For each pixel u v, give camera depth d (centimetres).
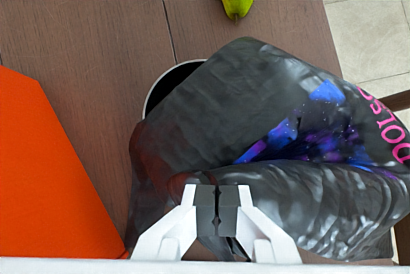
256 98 19.1
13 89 20.8
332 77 21.0
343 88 20.7
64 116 25.4
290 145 21.9
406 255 41.9
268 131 19.1
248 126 18.9
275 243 6.8
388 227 18.1
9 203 14.5
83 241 19.0
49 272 5.1
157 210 24.9
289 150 23.0
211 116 19.0
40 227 15.8
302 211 13.1
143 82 26.1
